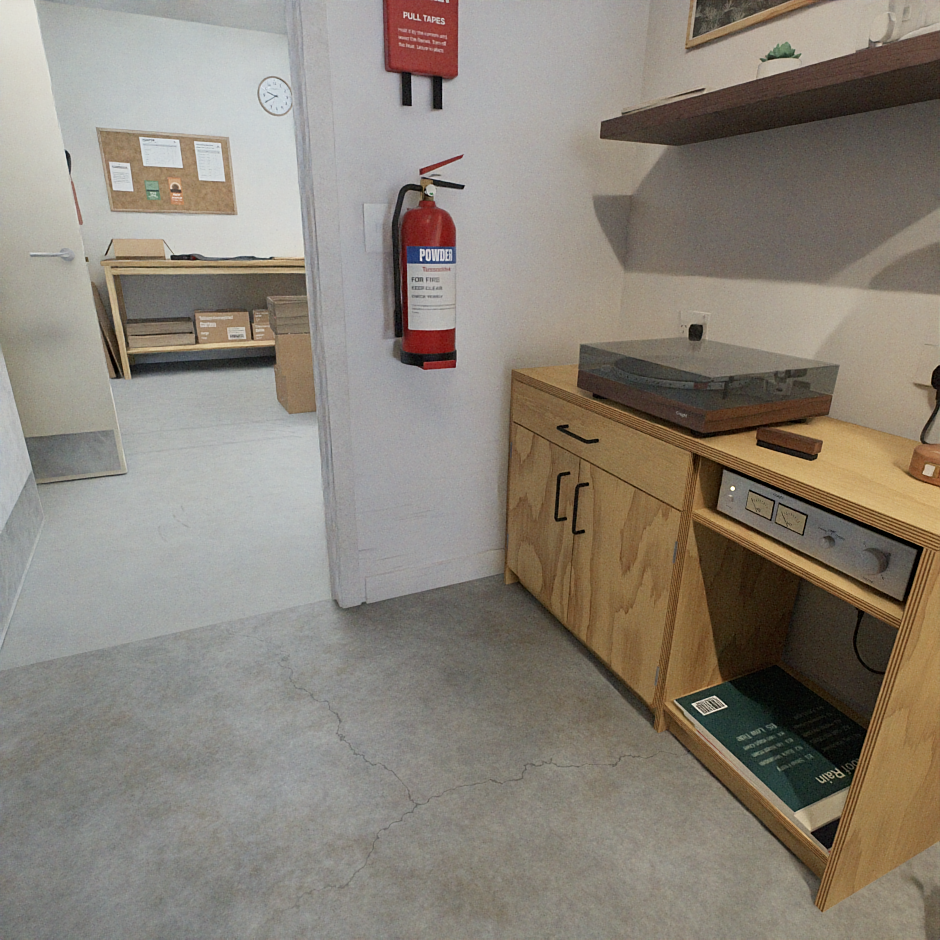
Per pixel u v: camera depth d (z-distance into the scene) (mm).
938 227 1124
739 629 1424
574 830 1187
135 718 1449
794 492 983
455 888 1078
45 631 1764
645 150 1773
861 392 1295
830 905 1049
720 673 1450
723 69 1496
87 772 1302
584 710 1491
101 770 1307
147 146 5036
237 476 2931
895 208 1185
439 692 1545
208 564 2138
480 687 1564
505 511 2044
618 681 1592
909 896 1074
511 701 1518
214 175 5296
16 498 2073
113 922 1017
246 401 4284
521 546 1892
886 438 1191
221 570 2100
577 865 1120
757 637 1466
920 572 823
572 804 1241
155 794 1252
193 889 1070
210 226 5422
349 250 1567
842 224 1283
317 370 1682
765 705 1352
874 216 1223
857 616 1346
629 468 1358
